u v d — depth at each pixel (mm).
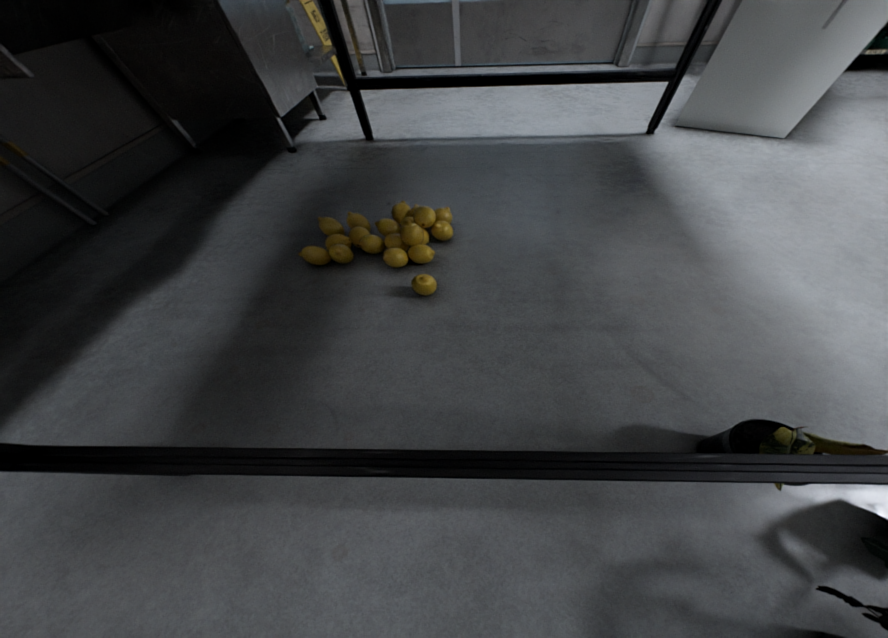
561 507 449
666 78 1084
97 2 706
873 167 1039
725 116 1205
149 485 483
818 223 855
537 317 673
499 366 599
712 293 703
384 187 1044
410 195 1007
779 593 385
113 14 756
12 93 804
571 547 420
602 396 555
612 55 1895
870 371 571
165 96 1069
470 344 633
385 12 1752
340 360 618
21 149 791
